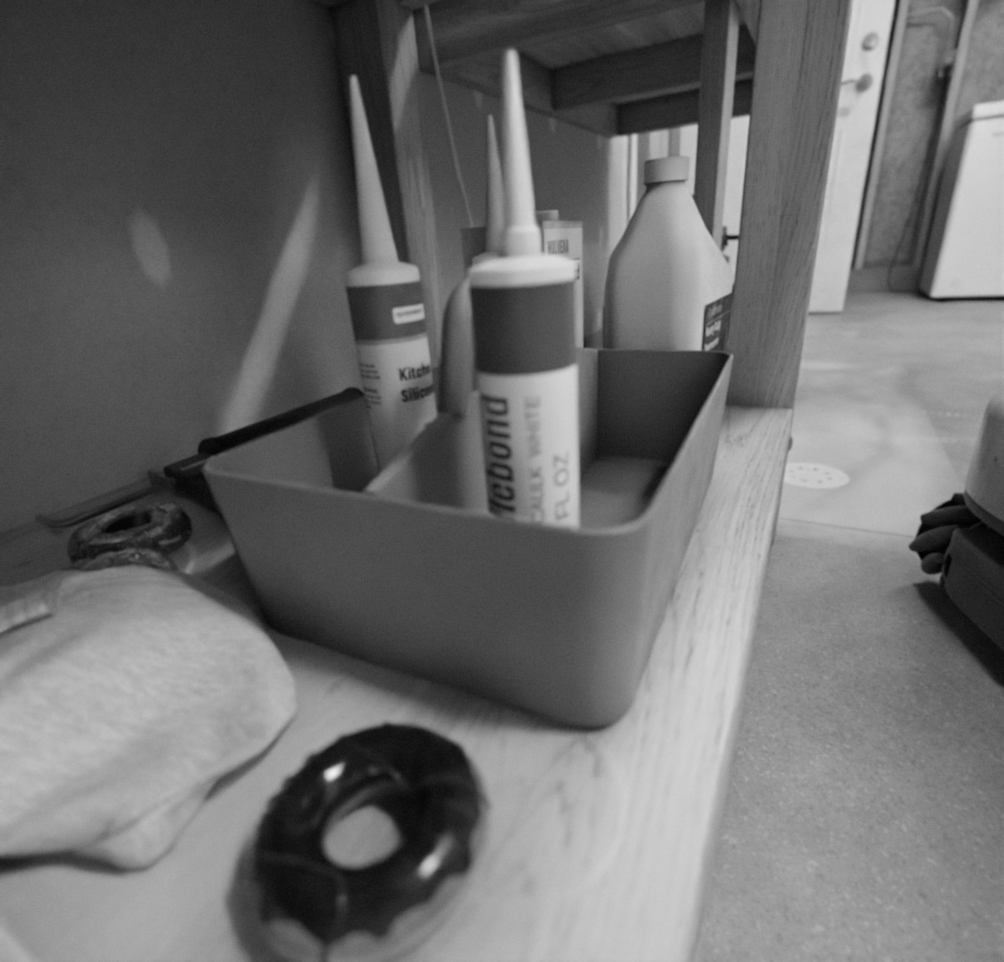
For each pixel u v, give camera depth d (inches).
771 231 26.45
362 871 7.63
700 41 48.60
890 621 25.68
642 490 20.80
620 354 22.16
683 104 68.70
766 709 21.59
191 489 22.25
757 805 18.07
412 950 7.84
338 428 17.15
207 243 28.40
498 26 36.29
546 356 9.94
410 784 9.20
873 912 15.06
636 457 23.28
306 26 31.77
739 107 66.20
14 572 18.99
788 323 27.60
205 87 27.26
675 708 11.43
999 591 21.12
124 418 26.05
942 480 38.55
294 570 12.80
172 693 11.81
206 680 12.11
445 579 10.64
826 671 23.16
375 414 15.24
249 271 30.70
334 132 34.53
